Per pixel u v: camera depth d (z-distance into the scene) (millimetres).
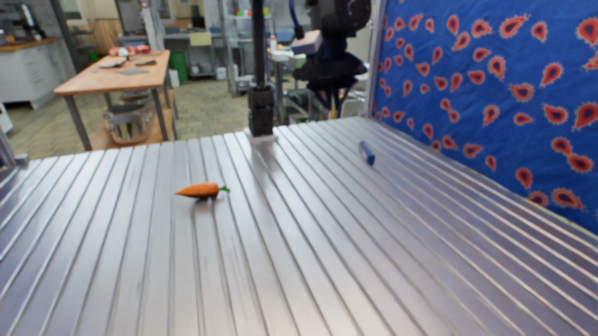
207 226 663
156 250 596
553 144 675
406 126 1149
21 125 3662
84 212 710
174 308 480
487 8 768
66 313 472
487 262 566
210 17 6046
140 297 499
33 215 710
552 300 492
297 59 2552
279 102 3053
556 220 679
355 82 479
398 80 1137
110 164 933
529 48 693
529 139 722
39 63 4456
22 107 4353
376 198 763
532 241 626
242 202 746
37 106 4308
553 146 676
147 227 660
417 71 1043
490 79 793
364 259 589
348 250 595
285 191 791
